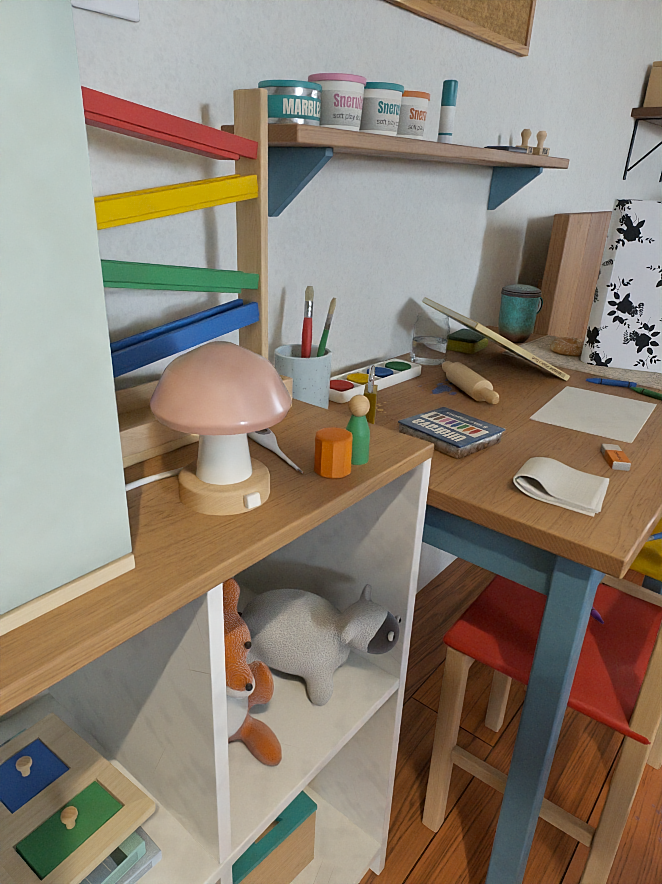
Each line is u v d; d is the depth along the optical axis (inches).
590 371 47.00
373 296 45.05
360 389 39.66
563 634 27.26
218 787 21.83
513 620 37.29
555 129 61.46
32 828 22.79
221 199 26.27
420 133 37.12
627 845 41.45
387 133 34.39
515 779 31.53
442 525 30.28
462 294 55.96
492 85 49.71
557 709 28.66
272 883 33.96
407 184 44.41
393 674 32.63
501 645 35.23
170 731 22.87
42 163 12.93
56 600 16.18
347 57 36.13
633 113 77.25
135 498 21.80
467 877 39.10
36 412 14.35
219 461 20.93
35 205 13.05
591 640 35.93
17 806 23.55
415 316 50.55
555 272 60.77
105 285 23.19
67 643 15.06
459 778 45.45
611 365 48.15
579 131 66.35
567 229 58.96
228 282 27.81
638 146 83.71
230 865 23.90
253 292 29.73
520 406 39.53
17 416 14.03
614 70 69.13
